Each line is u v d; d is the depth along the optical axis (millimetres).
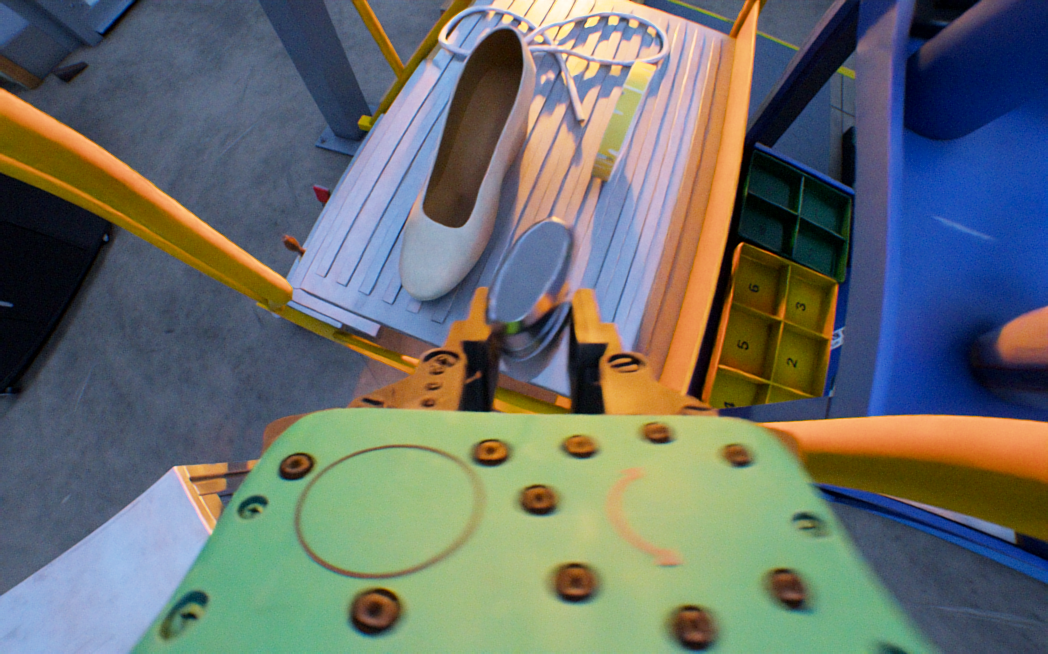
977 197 256
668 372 367
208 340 1145
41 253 1040
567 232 110
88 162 161
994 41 222
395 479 62
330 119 1205
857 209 259
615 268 418
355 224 437
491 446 69
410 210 436
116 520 373
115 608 350
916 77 256
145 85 1454
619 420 78
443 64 488
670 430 73
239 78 1421
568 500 58
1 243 963
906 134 272
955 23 241
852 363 220
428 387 100
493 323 106
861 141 270
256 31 1496
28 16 1420
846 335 236
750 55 406
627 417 79
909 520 594
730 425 75
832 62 585
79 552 365
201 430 1075
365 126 1136
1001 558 833
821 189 623
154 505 378
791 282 599
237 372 1119
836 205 633
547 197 436
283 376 1115
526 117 411
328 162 1287
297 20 803
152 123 1390
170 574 358
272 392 1103
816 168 1179
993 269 241
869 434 102
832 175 1248
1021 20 214
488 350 119
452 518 55
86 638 345
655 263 418
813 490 58
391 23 1455
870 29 294
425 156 456
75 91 1462
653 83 479
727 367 543
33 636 348
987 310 233
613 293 411
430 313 410
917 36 300
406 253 384
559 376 392
